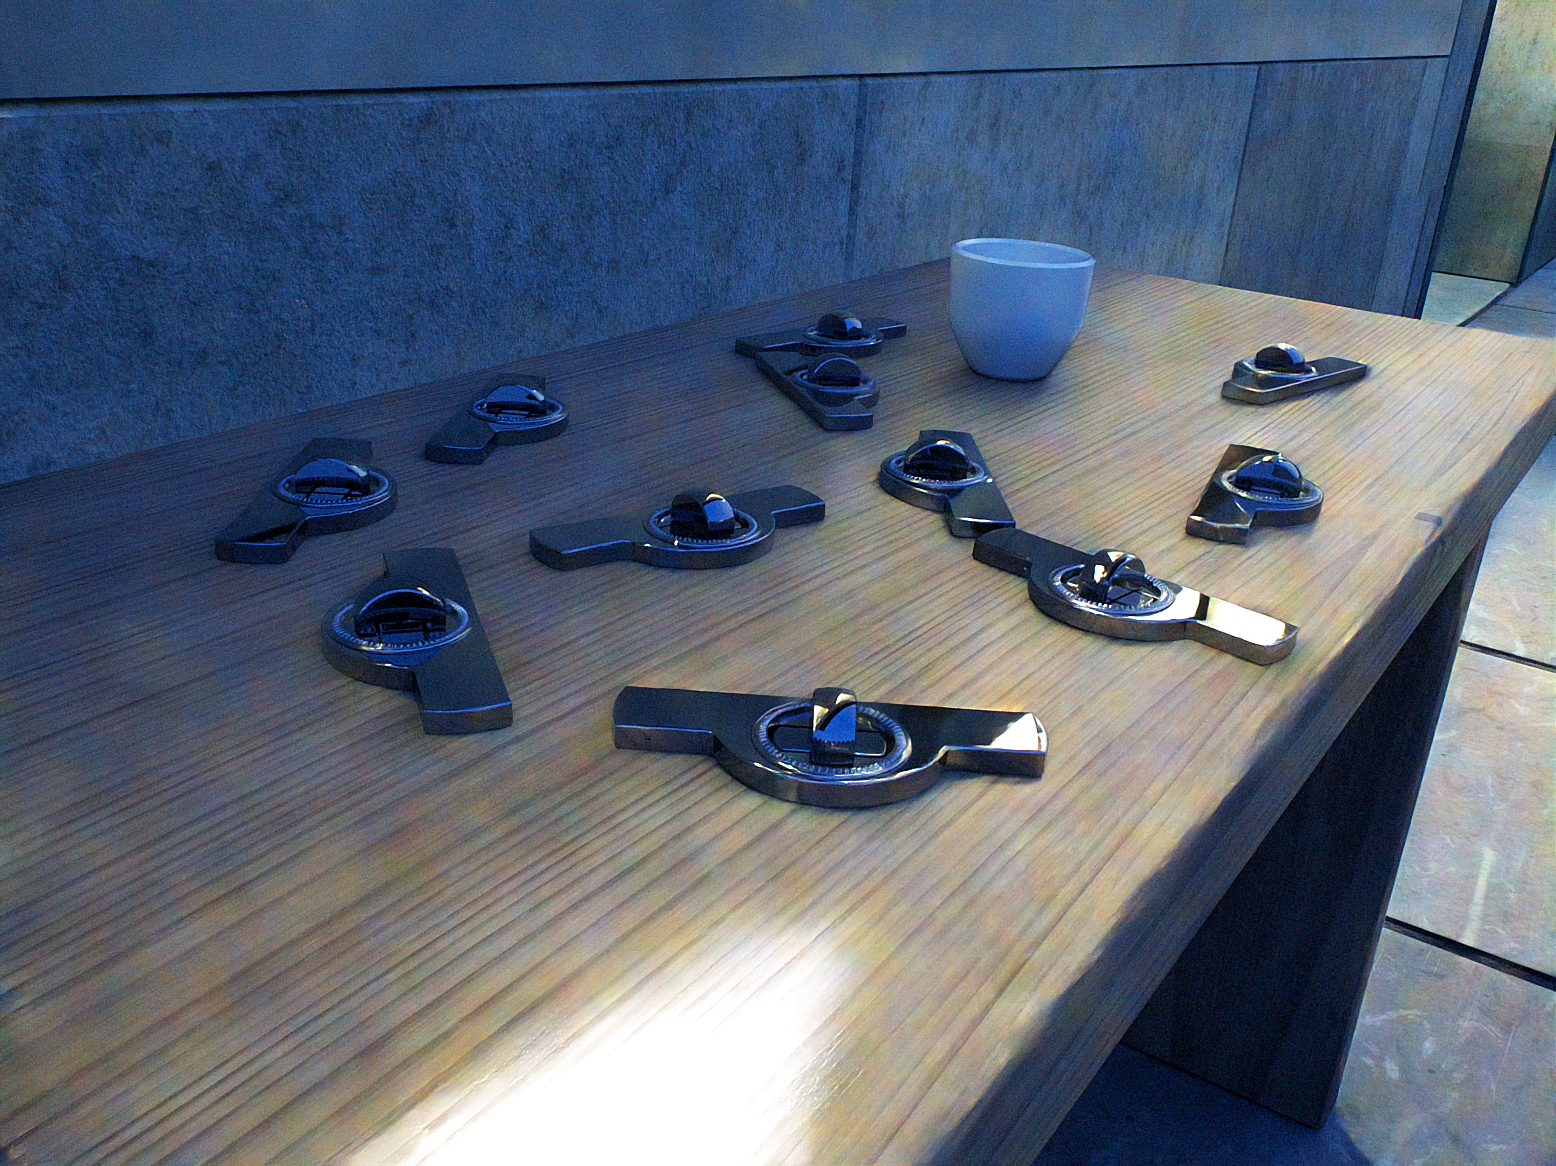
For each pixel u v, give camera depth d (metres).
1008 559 0.427
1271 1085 0.868
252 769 0.300
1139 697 0.358
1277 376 0.650
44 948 0.244
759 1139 0.215
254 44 0.568
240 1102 0.215
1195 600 0.402
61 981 0.237
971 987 0.250
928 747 0.315
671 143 0.793
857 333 0.661
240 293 0.592
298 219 0.606
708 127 0.816
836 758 0.305
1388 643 0.446
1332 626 0.407
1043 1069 0.244
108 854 0.270
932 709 0.331
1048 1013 0.249
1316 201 1.921
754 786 0.305
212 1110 0.213
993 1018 0.243
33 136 0.507
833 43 0.896
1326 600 0.425
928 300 0.785
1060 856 0.290
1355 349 0.741
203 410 0.593
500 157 0.691
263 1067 0.222
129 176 0.540
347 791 0.295
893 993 0.247
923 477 0.487
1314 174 1.878
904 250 1.039
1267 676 0.374
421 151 0.650
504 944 0.253
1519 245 3.677
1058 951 0.261
